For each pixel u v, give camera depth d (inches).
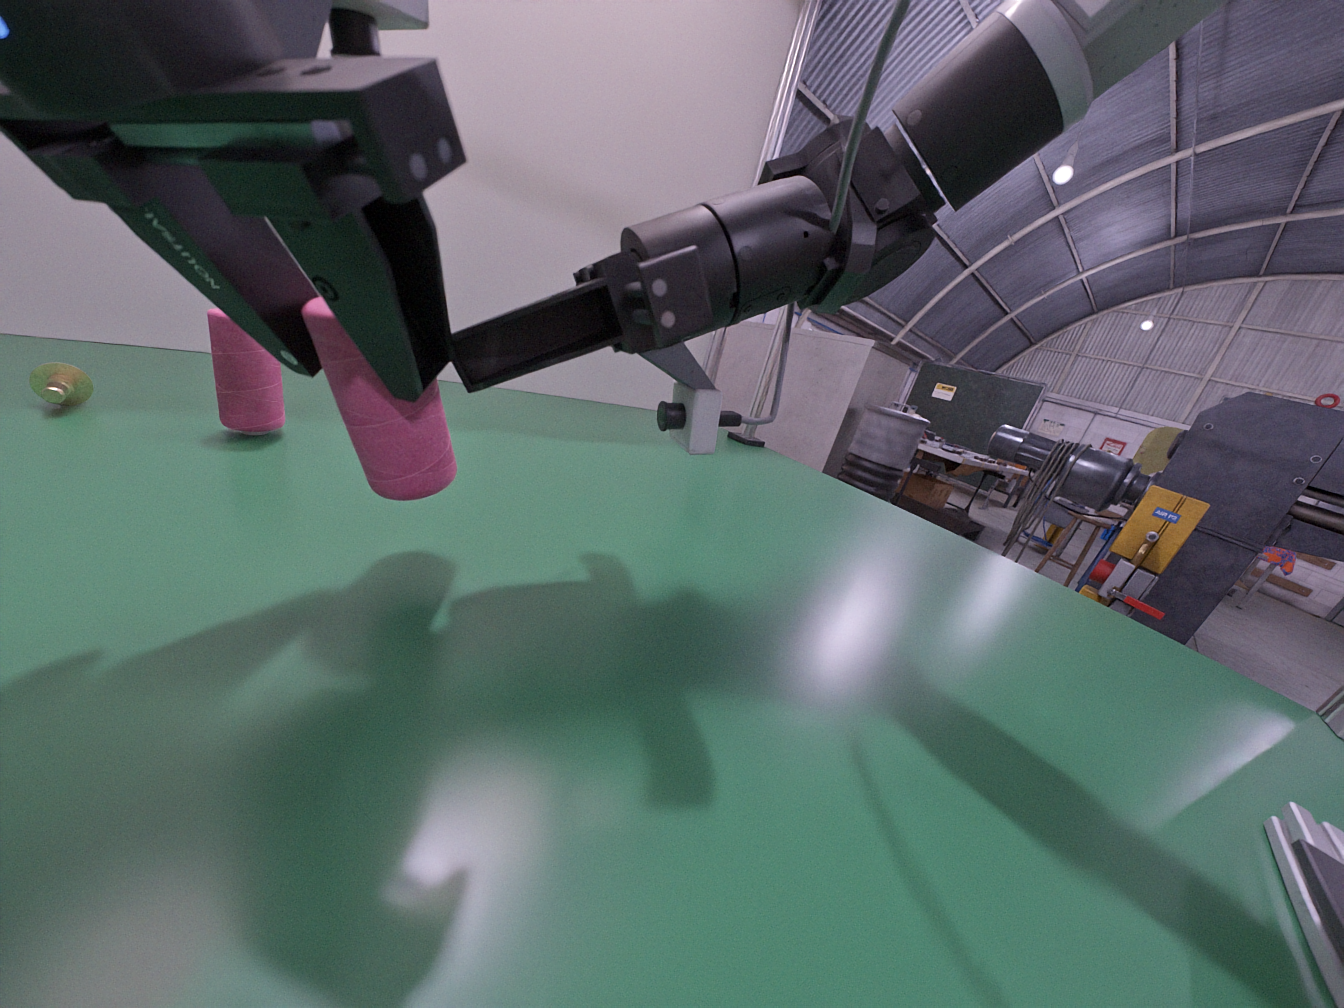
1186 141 152.39
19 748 3.57
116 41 2.41
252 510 8.49
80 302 15.86
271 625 5.99
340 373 5.82
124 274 16.36
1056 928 4.63
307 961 3.02
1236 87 126.08
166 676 4.77
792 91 29.68
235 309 5.30
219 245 4.58
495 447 16.57
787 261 7.07
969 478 229.53
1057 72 5.04
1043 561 120.19
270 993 2.79
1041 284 264.20
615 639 7.84
